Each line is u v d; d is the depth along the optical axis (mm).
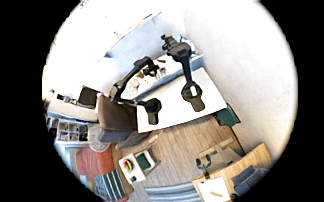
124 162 704
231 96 631
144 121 706
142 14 455
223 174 321
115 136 676
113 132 627
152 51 813
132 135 898
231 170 312
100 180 660
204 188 309
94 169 821
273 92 208
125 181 946
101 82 819
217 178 320
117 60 711
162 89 782
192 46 598
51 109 764
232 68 452
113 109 806
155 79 717
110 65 713
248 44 242
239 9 161
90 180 709
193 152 1007
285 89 138
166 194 750
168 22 594
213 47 516
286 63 104
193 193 655
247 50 267
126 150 1407
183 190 730
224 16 254
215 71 695
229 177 290
